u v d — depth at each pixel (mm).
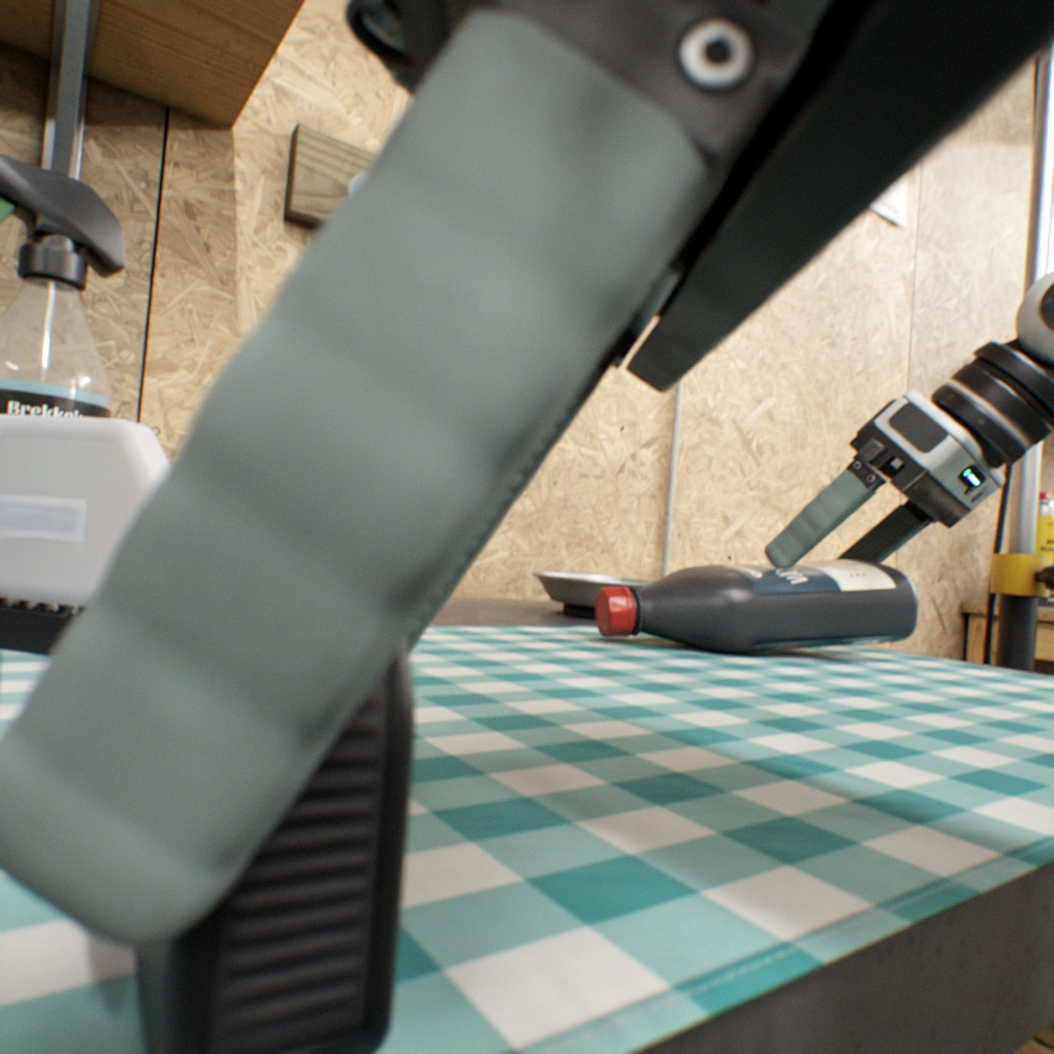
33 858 54
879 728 266
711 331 105
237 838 55
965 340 1399
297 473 50
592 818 153
